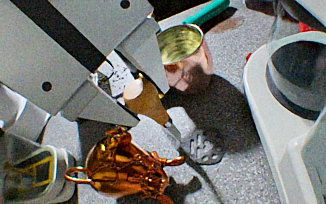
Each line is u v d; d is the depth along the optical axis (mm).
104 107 148
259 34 329
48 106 109
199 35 275
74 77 112
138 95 153
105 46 114
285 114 199
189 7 2099
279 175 173
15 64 89
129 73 412
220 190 227
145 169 217
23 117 396
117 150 224
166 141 294
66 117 127
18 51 87
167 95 339
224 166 241
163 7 2326
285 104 202
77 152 355
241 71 304
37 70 97
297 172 114
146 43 143
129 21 116
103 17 106
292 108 196
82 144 361
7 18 77
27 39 87
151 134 311
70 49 102
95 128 368
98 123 372
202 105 301
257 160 227
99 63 116
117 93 394
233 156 243
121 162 216
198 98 311
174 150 281
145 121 329
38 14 83
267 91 222
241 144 246
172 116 313
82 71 113
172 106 323
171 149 284
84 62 110
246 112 266
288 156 125
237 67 311
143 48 144
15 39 84
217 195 225
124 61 371
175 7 2214
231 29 363
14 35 83
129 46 132
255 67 246
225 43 350
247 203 205
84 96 129
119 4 108
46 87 103
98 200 284
